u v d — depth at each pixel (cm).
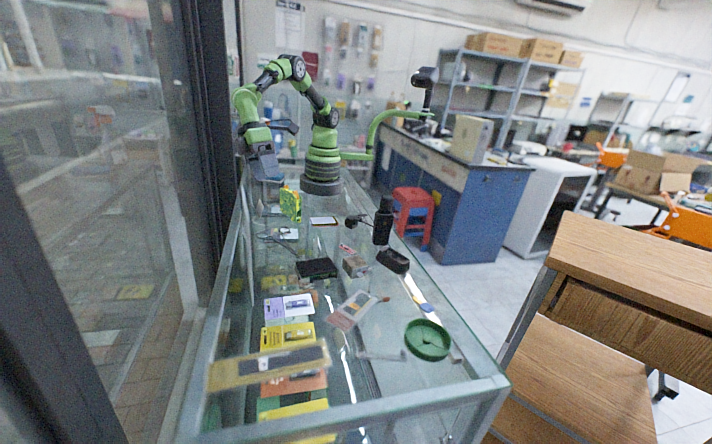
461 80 352.1
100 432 49.0
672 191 256.4
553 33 380.3
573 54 358.2
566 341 121.2
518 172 221.5
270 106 259.1
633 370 111.4
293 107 344.1
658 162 240.4
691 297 69.3
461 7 338.8
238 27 199.7
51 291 38.6
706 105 507.7
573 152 409.7
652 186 246.6
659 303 68.3
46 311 37.7
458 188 222.8
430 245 263.9
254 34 302.2
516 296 222.0
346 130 372.3
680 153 537.4
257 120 68.7
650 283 73.0
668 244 96.4
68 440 41.8
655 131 506.5
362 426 41.4
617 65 426.4
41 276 36.9
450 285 225.2
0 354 33.1
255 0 289.6
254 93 69.3
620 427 90.8
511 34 365.3
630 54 423.2
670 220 172.5
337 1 304.8
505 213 238.0
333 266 66.1
